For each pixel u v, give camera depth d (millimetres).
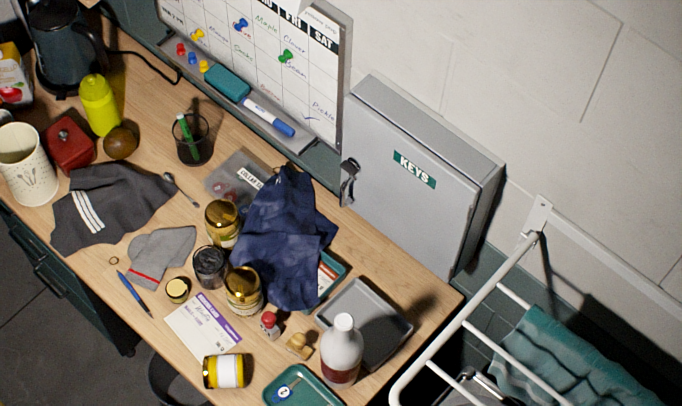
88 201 1904
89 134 2024
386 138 1464
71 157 1914
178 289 1795
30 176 1831
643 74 1058
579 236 1382
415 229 1619
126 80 2103
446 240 1562
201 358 1762
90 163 1982
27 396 2603
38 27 1904
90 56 2034
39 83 2090
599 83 1130
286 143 1789
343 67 1525
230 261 1818
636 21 1006
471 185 1387
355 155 1586
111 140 1924
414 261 1881
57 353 2675
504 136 1362
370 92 1471
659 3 961
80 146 1928
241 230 1852
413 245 1672
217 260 1793
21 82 1969
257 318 1810
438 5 1254
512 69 1236
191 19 1833
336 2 1436
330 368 1626
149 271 1845
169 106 2067
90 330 2717
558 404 1578
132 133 1963
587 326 1577
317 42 1537
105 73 2027
